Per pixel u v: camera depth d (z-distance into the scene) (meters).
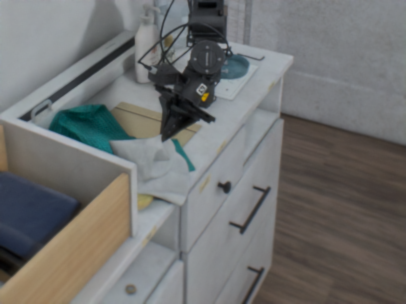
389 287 2.060
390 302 2.006
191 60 1.140
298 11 2.784
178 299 1.350
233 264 1.668
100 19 1.790
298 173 2.598
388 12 2.589
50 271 0.925
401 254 2.190
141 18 1.591
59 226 1.053
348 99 2.811
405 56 2.618
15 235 1.026
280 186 2.522
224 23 1.211
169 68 1.178
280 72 1.692
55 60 1.640
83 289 1.019
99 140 1.348
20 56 1.511
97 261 1.039
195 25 1.203
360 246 2.223
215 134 1.418
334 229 2.299
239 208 1.617
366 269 2.128
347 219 2.347
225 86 1.615
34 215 1.074
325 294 2.033
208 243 1.454
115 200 1.047
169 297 1.301
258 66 1.716
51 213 1.075
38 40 1.560
